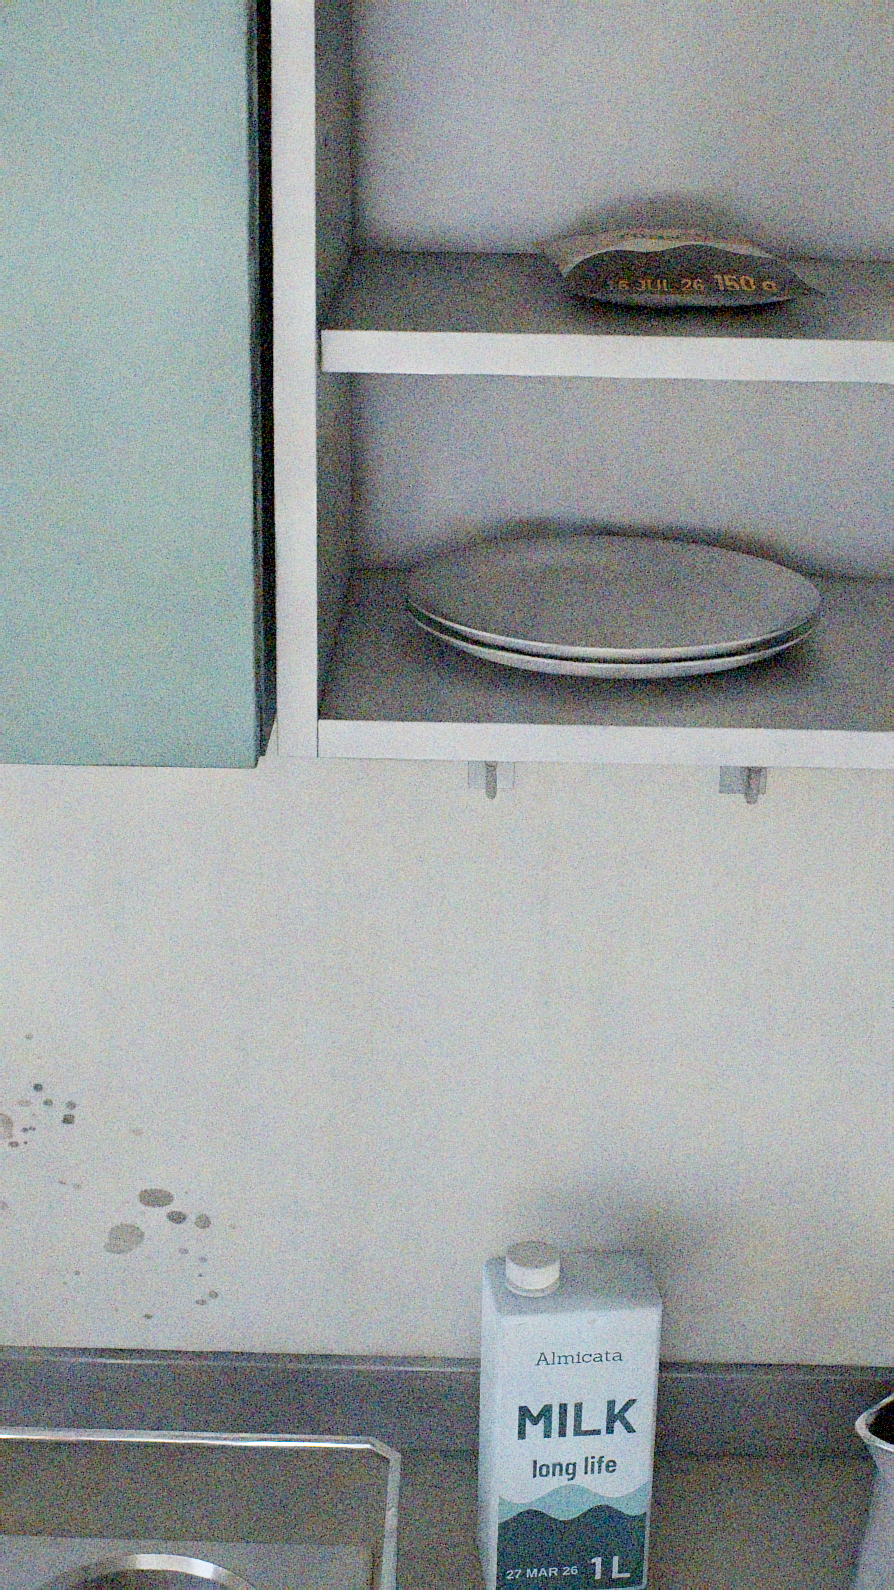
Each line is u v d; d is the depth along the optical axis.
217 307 0.972
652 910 1.376
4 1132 1.436
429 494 1.275
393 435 1.264
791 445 1.261
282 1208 1.450
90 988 1.401
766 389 1.251
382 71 1.199
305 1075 1.418
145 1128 1.433
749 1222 1.447
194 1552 1.377
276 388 1.003
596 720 1.058
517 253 1.226
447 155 1.213
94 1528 1.414
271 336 1.045
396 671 1.120
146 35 0.935
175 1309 1.477
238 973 1.396
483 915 1.380
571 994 1.396
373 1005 1.401
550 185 1.217
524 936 1.384
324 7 0.999
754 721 1.060
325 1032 1.408
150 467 0.995
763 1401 1.474
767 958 1.385
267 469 1.041
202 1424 1.489
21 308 0.973
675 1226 1.449
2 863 1.375
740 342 1.004
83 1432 1.388
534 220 1.223
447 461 1.268
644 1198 1.443
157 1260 1.465
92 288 0.970
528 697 1.087
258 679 1.040
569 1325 1.297
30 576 1.013
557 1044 1.408
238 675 1.026
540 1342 1.299
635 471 1.268
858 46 1.189
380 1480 1.462
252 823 1.363
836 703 1.085
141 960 1.394
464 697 1.085
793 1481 1.467
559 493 1.273
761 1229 1.448
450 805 1.357
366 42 1.194
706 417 1.257
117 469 0.996
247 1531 1.414
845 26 1.186
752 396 1.252
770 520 1.276
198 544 1.007
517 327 1.018
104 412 0.988
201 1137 1.434
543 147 1.210
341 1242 1.458
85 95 0.943
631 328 1.020
